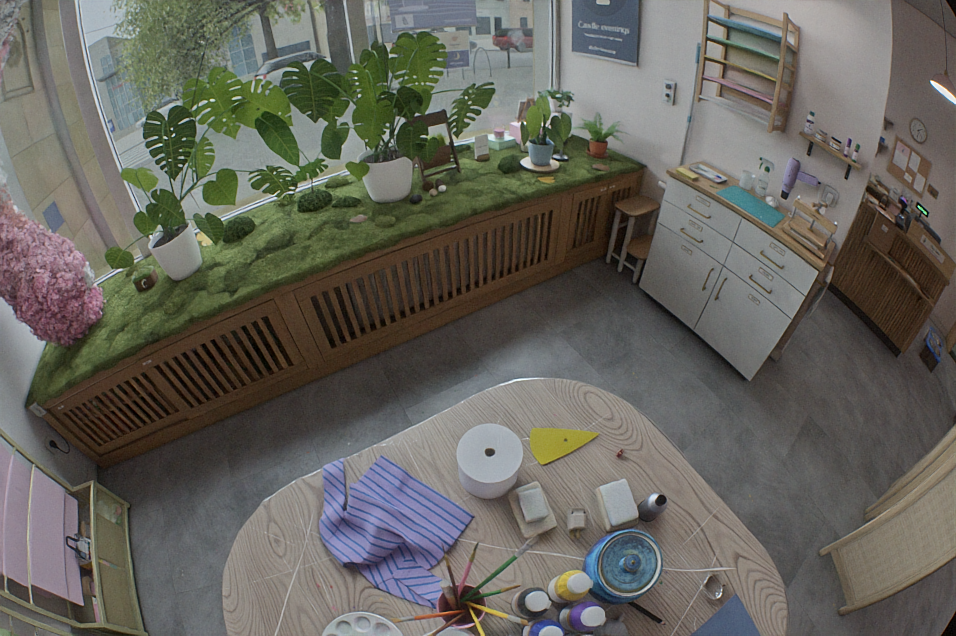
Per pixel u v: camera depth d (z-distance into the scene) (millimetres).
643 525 594
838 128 832
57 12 1048
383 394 1788
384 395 1783
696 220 1545
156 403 1456
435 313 2004
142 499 1323
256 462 1527
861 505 833
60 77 1449
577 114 2447
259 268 1498
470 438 686
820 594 643
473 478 625
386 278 1720
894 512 426
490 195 1795
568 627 424
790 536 932
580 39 2011
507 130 2755
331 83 1387
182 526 1252
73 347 1220
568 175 1964
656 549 471
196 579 1073
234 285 1433
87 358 1159
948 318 1126
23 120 1047
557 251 2196
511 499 660
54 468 1027
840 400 1324
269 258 1555
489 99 1821
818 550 810
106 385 1228
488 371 1844
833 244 1074
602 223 2254
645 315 2028
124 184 1454
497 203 1733
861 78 567
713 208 1423
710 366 1702
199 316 1312
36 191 1320
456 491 702
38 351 1202
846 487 954
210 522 1286
